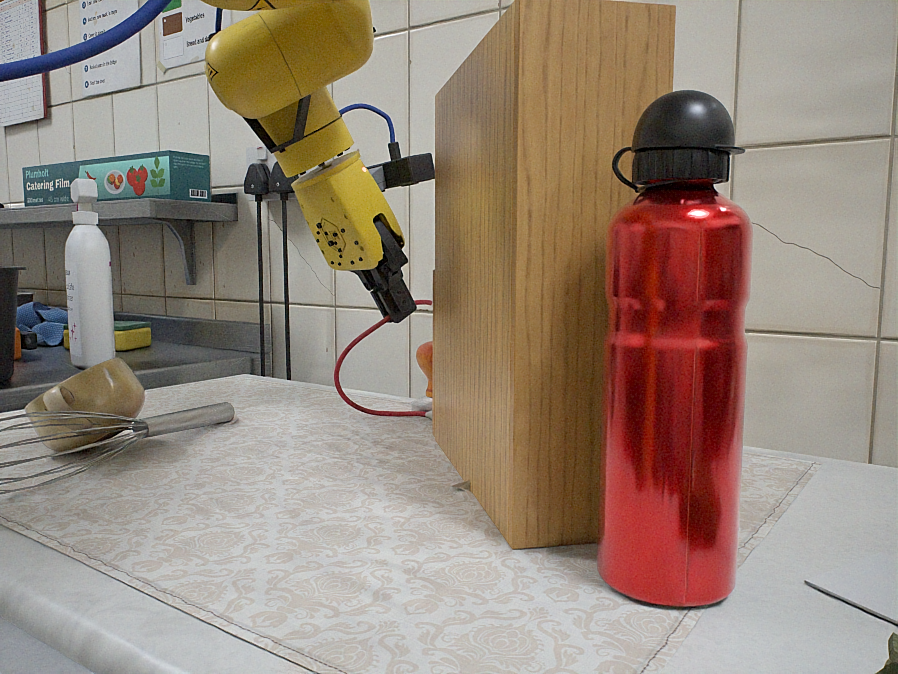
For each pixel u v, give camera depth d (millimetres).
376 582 407
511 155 436
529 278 434
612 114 432
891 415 768
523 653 335
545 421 446
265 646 340
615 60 429
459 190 582
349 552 448
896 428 766
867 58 752
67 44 1595
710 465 366
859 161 764
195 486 573
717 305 358
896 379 762
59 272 1701
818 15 773
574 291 440
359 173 716
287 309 1203
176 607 378
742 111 824
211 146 1352
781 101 801
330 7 603
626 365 374
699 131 357
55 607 384
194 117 1373
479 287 521
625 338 375
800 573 423
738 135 829
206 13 1324
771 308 826
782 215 811
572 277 439
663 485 368
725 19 826
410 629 356
